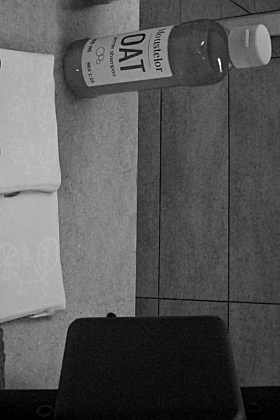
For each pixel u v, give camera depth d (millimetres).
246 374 1908
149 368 138
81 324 154
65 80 652
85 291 659
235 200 1980
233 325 1943
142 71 608
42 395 169
